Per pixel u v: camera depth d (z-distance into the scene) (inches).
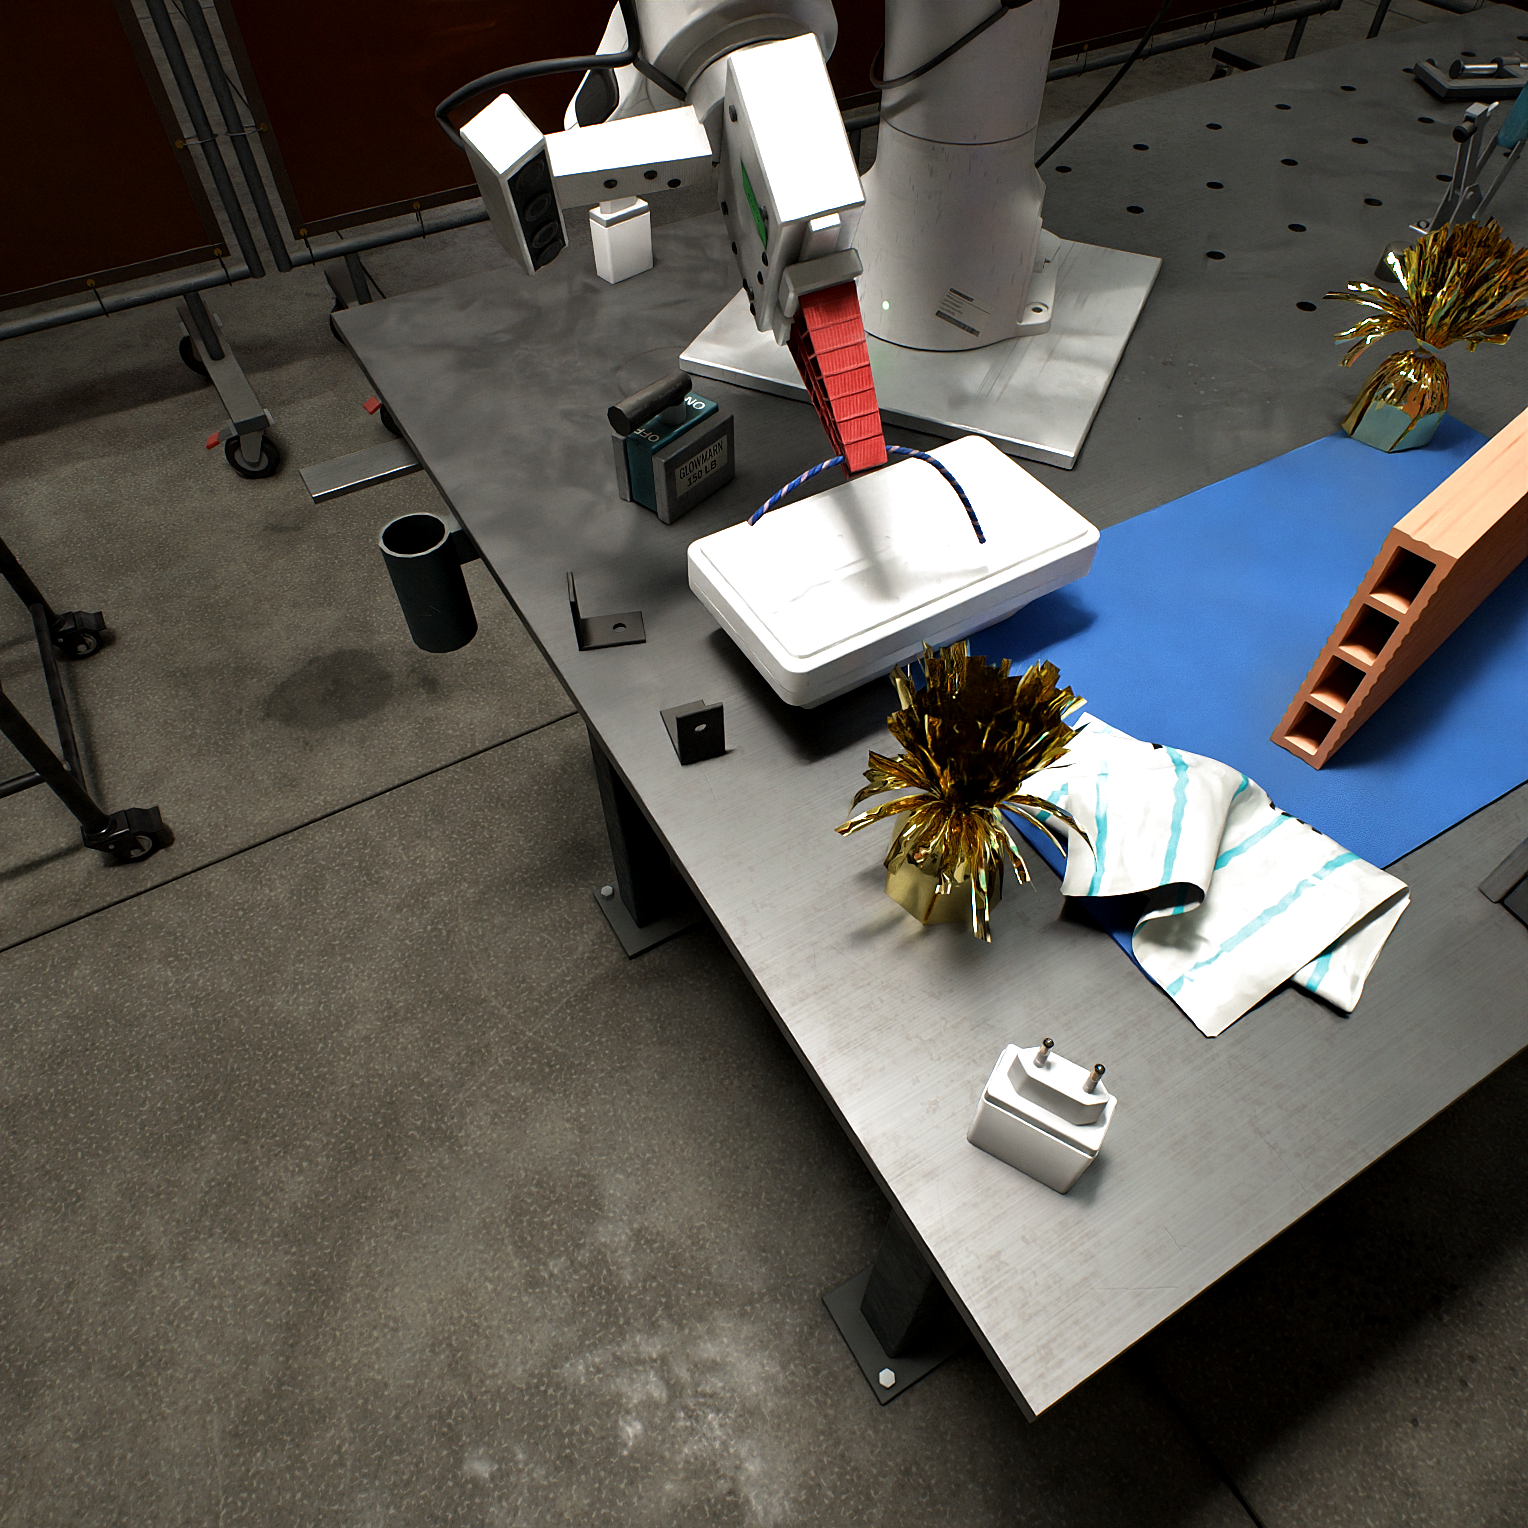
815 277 17.37
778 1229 48.71
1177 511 27.69
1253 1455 43.23
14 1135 51.45
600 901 59.10
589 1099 52.53
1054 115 128.78
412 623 29.61
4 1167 50.50
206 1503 42.27
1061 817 17.69
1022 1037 18.73
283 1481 42.72
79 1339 45.92
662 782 22.29
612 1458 43.19
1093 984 19.37
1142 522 27.41
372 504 81.90
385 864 61.21
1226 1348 45.65
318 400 90.77
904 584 21.24
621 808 49.34
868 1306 44.20
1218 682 23.89
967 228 29.53
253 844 62.15
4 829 62.78
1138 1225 16.76
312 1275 47.51
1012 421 29.55
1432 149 42.06
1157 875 18.39
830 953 19.77
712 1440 43.58
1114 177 40.51
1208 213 38.62
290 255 81.51
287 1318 46.43
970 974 19.50
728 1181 50.05
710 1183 50.00
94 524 80.43
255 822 63.08
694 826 21.59
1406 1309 46.60
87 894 59.97
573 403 31.06
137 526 80.28
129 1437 43.67
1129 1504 42.21
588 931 58.45
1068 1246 16.56
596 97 18.99
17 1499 42.36
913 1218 16.83
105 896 59.89
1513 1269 47.61
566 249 107.63
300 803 63.95
